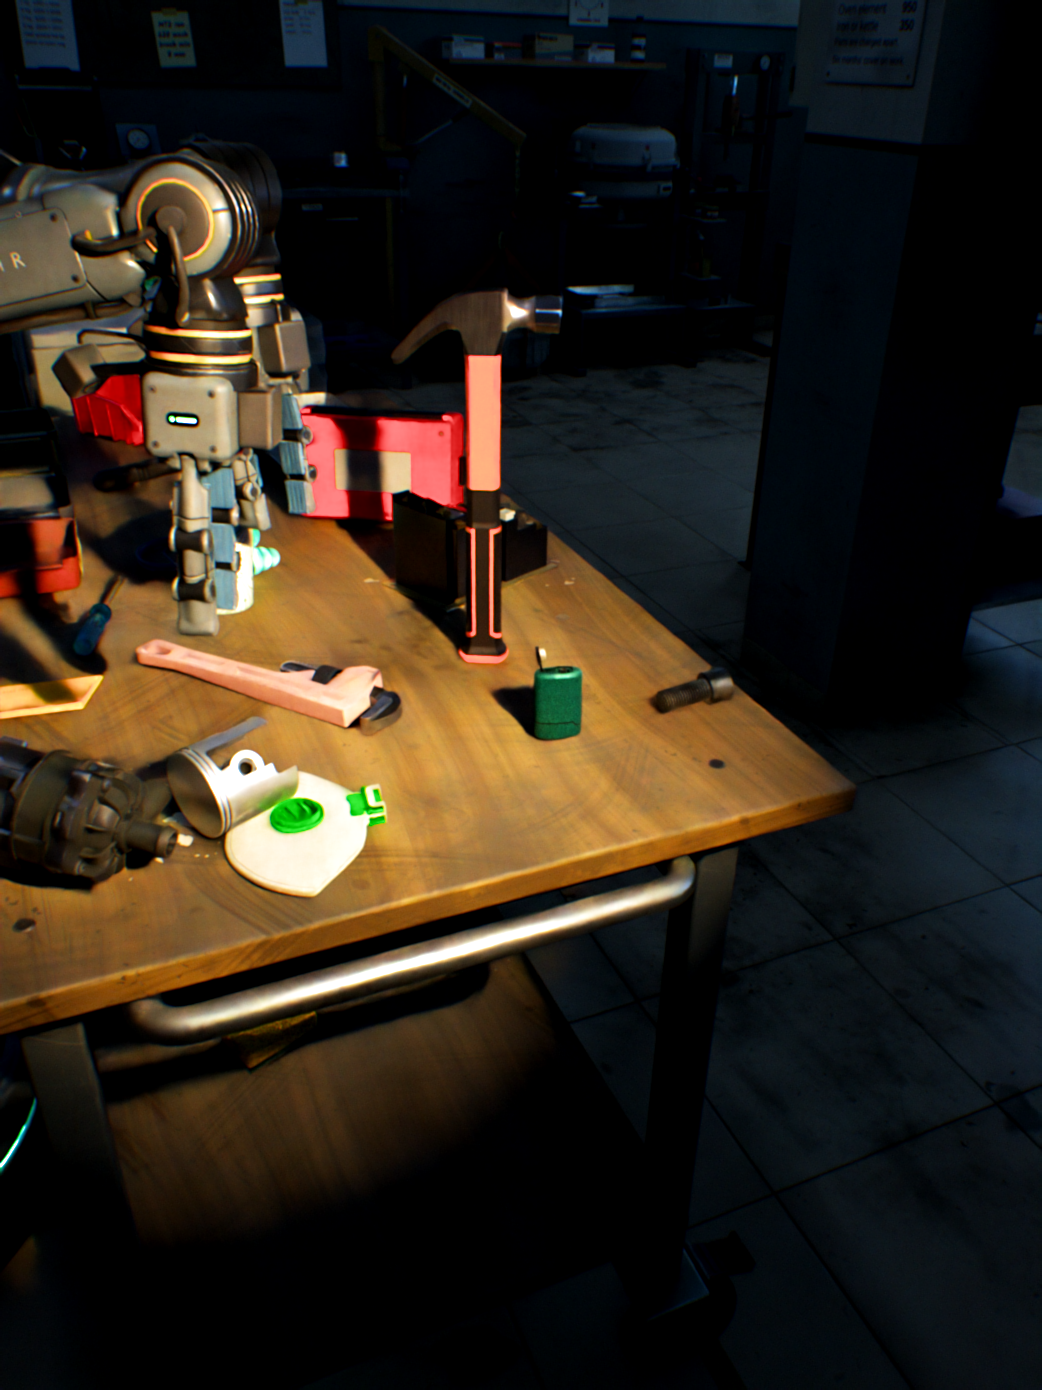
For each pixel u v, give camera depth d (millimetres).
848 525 2456
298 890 757
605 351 6101
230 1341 1067
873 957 1996
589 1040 1809
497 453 972
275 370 857
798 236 2428
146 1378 959
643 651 1095
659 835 836
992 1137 1666
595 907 826
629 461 4435
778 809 875
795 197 6405
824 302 2391
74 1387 1319
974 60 2028
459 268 5813
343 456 1311
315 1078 1343
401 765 908
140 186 625
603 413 5028
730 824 860
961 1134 1669
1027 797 2452
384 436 1299
